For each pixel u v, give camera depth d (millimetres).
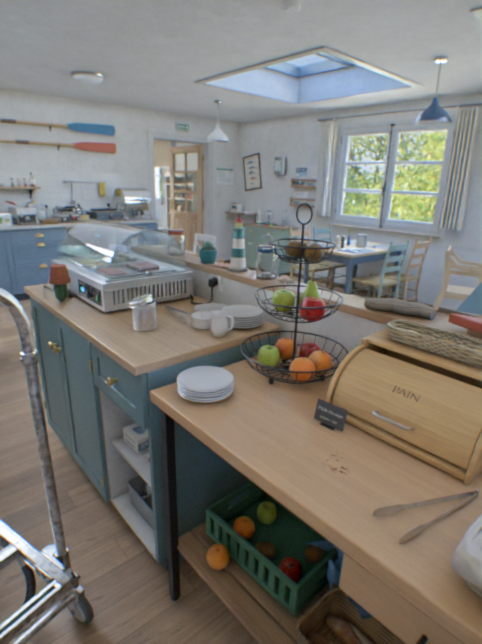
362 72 4457
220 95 4898
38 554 1279
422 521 733
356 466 879
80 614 1308
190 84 4383
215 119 6740
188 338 1414
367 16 2466
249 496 1504
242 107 5625
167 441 1207
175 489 1281
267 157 6696
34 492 1915
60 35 2927
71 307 1718
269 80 4812
